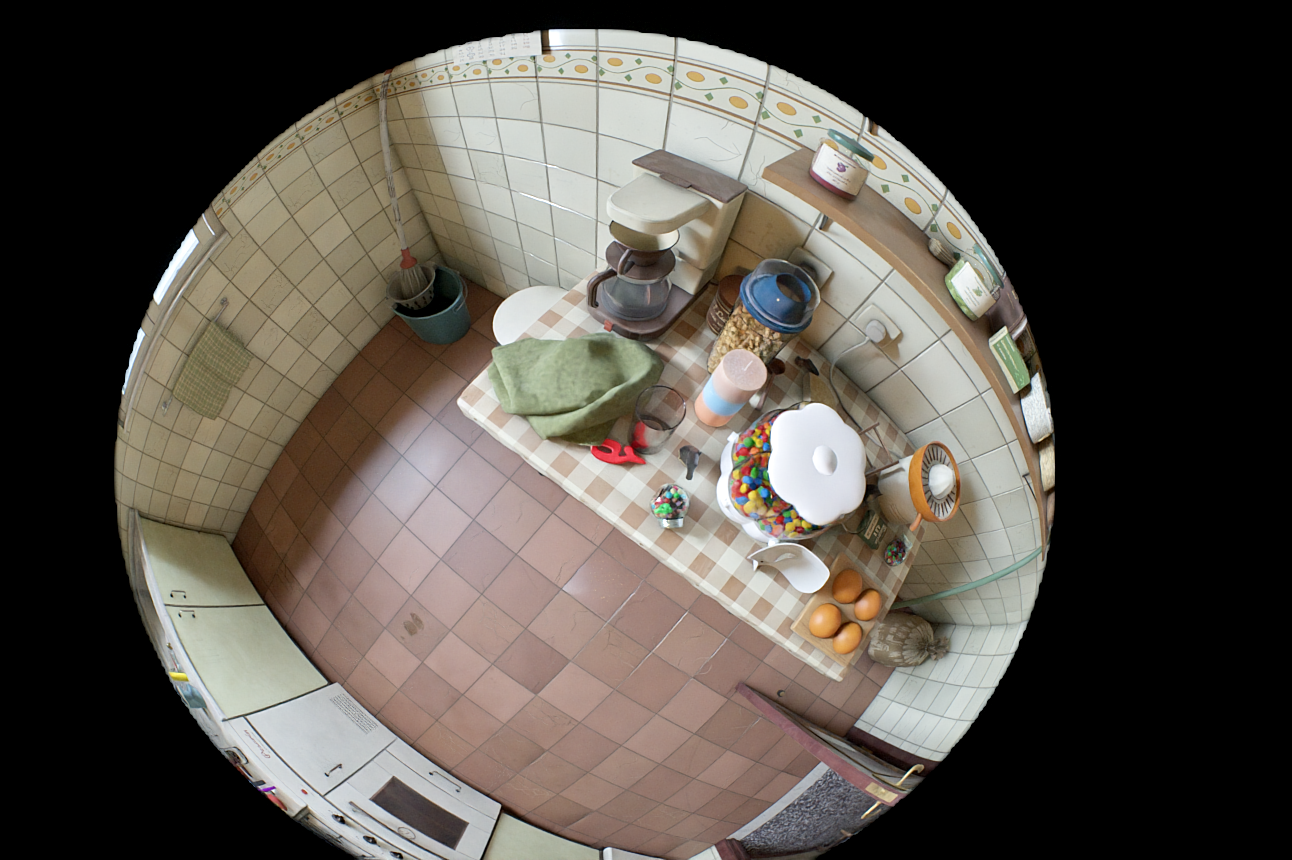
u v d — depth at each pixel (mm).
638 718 1253
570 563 1385
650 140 486
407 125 663
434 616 1345
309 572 1373
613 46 223
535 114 521
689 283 678
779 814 1059
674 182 444
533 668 1303
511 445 695
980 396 406
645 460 681
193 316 600
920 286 257
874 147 192
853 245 432
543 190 801
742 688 1205
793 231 505
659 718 1250
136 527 529
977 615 778
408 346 1580
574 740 1234
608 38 187
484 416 701
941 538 802
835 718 1197
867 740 981
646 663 1303
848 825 871
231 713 505
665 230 458
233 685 643
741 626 1323
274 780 379
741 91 255
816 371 701
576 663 1307
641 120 440
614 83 355
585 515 1420
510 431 694
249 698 670
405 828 614
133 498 529
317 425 1512
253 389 1116
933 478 504
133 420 444
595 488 672
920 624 1026
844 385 711
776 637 611
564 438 685
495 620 1343
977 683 521
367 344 1592
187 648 522
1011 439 362
